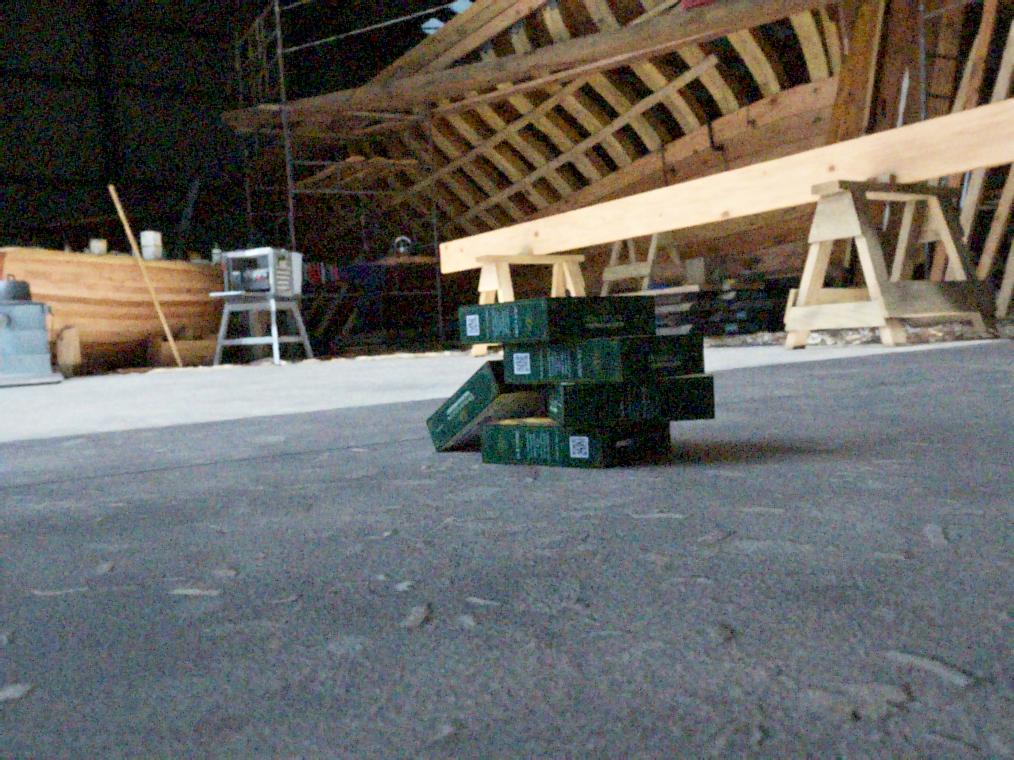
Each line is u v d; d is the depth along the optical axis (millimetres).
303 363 7579
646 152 16177
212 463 939
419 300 16966
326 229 16003
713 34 9267
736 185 4653
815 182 4244
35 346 5884
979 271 6818
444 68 11253
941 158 3722
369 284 11037
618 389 752
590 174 11637
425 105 11887
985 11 7151
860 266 9458
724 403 1348
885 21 9069
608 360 725
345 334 14128
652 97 10351
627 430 786
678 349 779
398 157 12845
